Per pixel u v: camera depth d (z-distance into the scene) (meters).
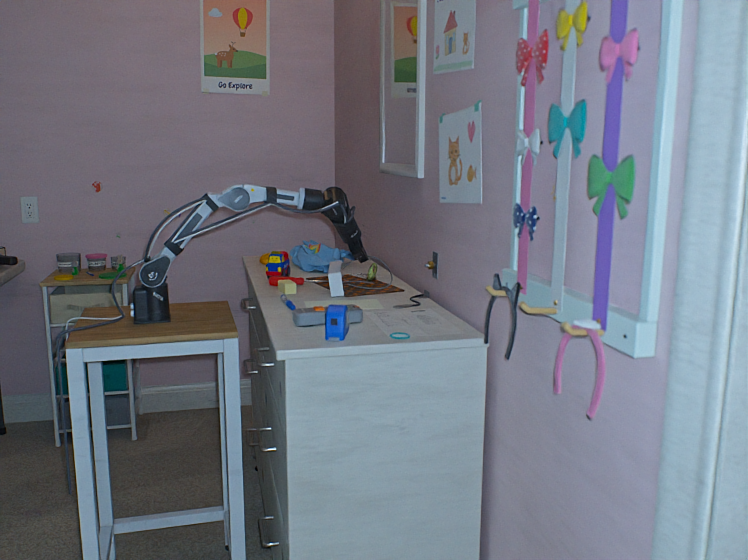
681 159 0.872
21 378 3.062
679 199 0.879
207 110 3.039
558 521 1.225
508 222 1.383
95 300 2.764
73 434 1.595
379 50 2.327
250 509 2.346
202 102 3.028
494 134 1.433
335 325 1.407
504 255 1.408
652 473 0.954
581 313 1.061
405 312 1.664
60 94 2.892
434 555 1.523
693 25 0.840
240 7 2.991
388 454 1.453
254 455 2.617
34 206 2.942
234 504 1.731
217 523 2.257
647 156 0.939
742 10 0.751
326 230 3.258
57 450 2.794
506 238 1.396
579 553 1.157
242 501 1.735
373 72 2.420
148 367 3.182
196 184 3.085
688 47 0.850
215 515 2.067
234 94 3.052
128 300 3.034
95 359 1.580
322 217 3.242
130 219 3.047
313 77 3.117
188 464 2.679
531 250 1.289
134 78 2.947
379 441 1.442
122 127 2.971
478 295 1.553
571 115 1.040
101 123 2.949
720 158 0.791
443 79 1.722
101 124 2.950
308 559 1.454
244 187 1.737
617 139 0.947
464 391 1.467
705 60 0.799
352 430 1.424
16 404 3.064
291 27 3.056
